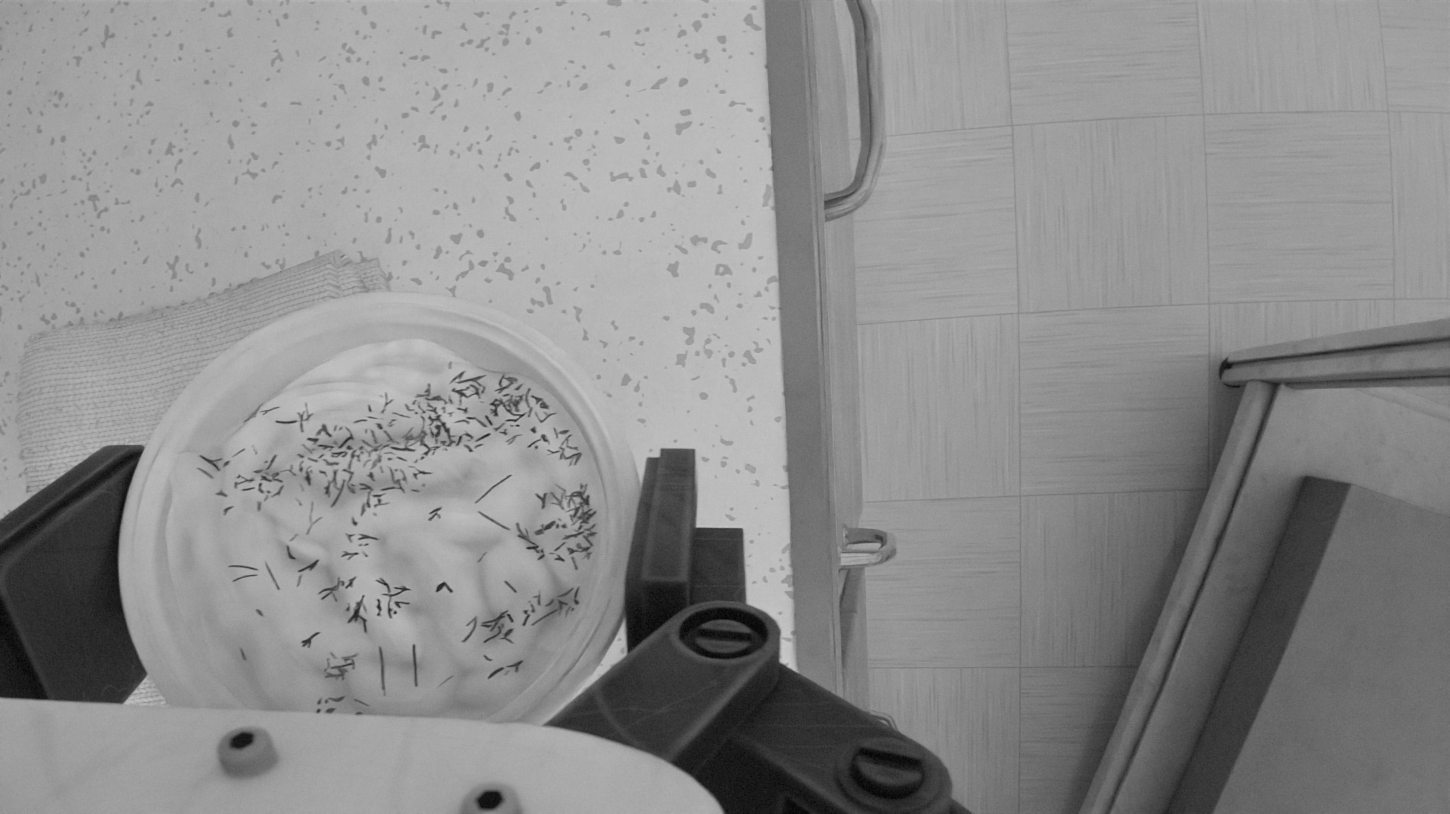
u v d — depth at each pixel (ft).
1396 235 3.093
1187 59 3.131
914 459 3.619
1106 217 3.304
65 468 0.763
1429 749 2.660
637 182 0.710
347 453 0.414
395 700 0.385
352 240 0.766
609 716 0.251
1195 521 3.447
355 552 0.400
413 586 0.404
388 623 0.393
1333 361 2.380
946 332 3.502
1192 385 3.356
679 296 0.720
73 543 0.352
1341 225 3.131
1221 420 3.358
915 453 3.613
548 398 0.429
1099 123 3.242
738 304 0.712
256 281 0.738
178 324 0.752
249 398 0.421
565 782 0.197
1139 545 3.507
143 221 0.805
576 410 0.417
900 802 0.245
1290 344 2.708
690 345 0.726
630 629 0.318
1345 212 3.118
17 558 0.319
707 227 0.706
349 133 0.749
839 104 2.405
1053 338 3.427
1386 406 2.795
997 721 3.754
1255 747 2.775
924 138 3.380
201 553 0.396
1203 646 3.065
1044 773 3.755
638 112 0.699
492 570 0.403
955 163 3.375
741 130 0.686
